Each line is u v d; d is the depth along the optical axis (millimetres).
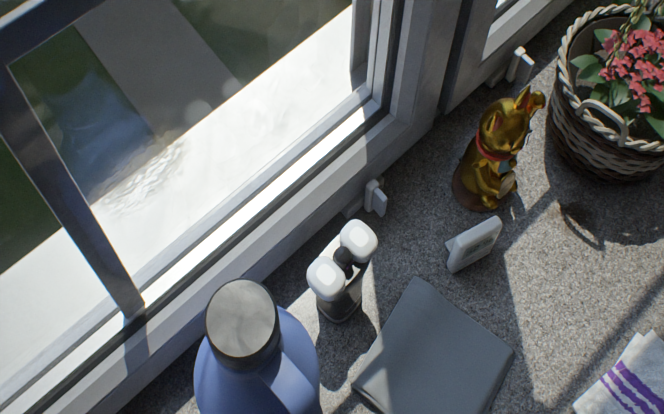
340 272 689
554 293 801
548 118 888
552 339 777
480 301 797
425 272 813
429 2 642
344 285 690
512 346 773
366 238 704
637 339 762
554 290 803
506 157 775
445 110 873
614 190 863
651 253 824
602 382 739
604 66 852
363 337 778
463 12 738
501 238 833
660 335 779
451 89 837
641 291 802
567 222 843
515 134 741
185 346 732
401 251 826
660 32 846
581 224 842
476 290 803
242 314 493
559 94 823
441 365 759
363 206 853
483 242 770
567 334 779
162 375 759
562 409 742
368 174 807
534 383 754
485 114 757
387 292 802
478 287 805
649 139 800
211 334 487
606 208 852
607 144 789
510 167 795
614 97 781
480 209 844
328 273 687
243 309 495
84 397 656
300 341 590
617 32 823
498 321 786
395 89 756
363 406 743
